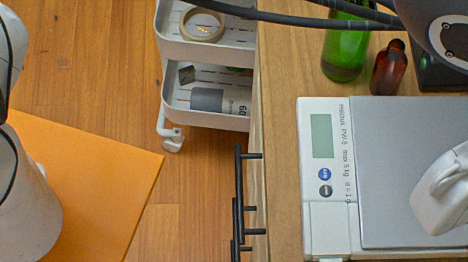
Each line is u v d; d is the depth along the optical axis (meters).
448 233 1.083
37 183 1.076
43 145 1.223
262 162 1.366
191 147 2.080
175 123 2.112
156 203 2.005
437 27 0.440
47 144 1.224
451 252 1.084
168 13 1.742
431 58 1.162
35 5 2.280
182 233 1.970
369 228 1.084
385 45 1.273
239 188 1.288
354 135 1.150
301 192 1.124
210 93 1.893
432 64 1.162
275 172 1.164
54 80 2.164
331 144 1.153
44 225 1.113
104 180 1.198
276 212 1.135
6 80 0.872
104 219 1.169
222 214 1.996
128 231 1.162
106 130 2.097
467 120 1.167
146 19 2.265
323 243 1.083
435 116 1.169
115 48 2.217
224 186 2.032
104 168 1.208
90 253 1.144
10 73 0.868
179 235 1.967
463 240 1.079
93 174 1.202
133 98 2.144
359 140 1.147
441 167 0.550
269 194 1.148
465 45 0.441
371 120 1.162
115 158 1.216
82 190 1.190
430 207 0.571
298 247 1.112
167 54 1.664
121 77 2.173
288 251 1.108
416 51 1.228
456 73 1.187
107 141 1.229
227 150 2.079
